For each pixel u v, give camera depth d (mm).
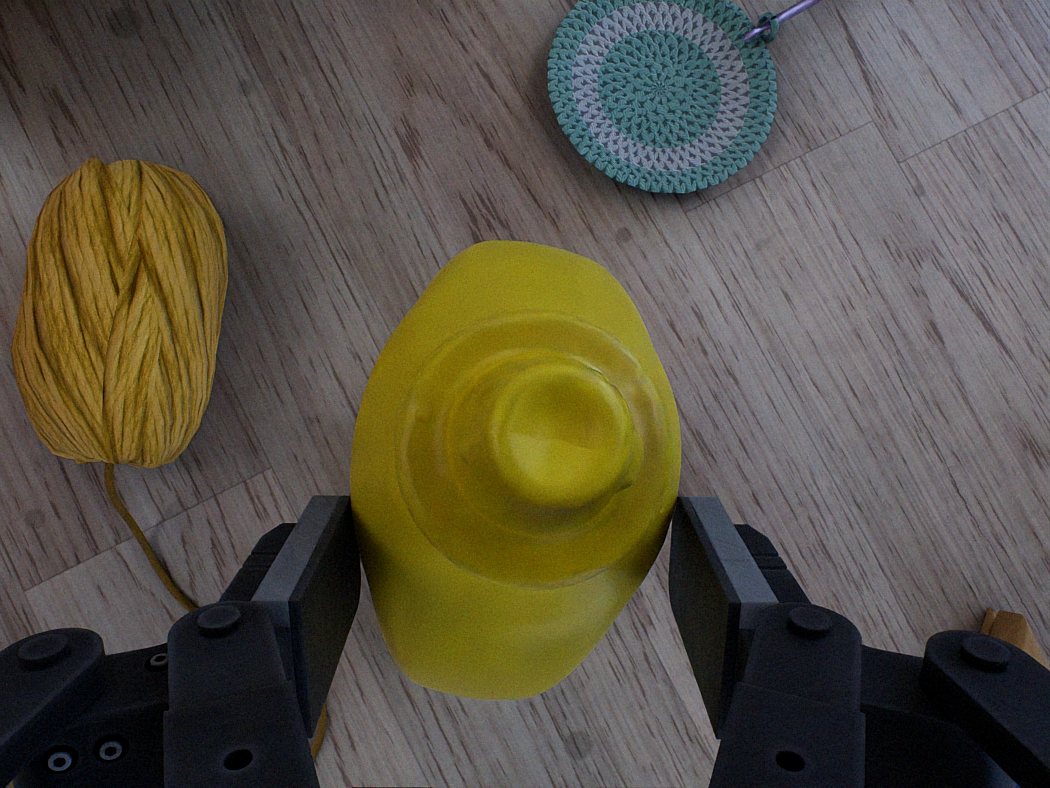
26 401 227
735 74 303
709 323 296
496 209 294
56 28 288
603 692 273
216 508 270
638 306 294
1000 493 297
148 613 263
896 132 314
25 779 88
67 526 264
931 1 324
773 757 68
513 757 268
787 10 299
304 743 70
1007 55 324
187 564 266
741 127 299
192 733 71
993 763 87
